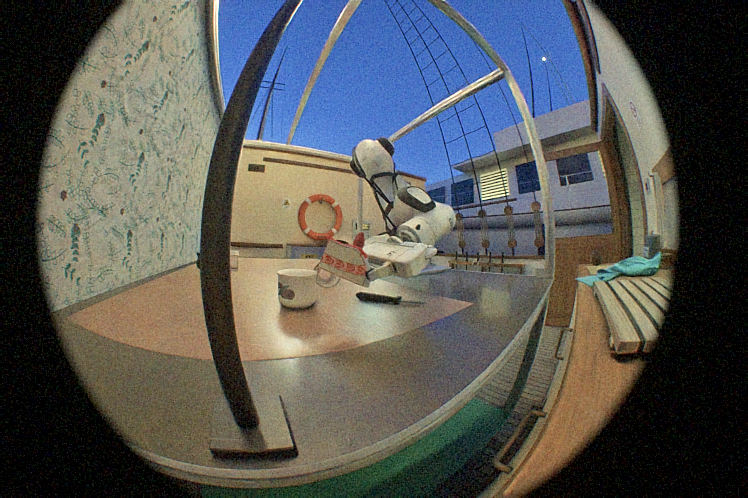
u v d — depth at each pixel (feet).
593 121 2.600
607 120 1.617
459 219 9.276
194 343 0.523
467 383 0.418
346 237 9.356
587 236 3.268
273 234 7.798
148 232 1.210
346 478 0.720
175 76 1.042
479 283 1.812
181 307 0.813
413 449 1.103
